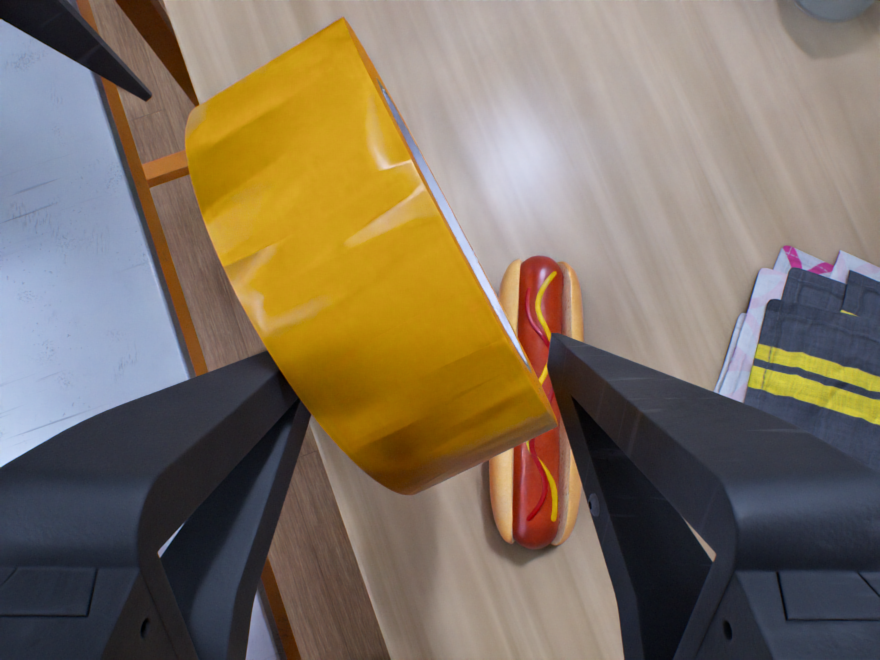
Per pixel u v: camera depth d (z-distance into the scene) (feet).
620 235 1.147
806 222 1.151
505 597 1.068
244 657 0.354
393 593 1.068
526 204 1.154
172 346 1.390
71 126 1.452
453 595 1.068
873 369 1.062
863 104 1.180
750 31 1.197
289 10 1.199
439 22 1.197
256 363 0.389
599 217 1.151
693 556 0.348
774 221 1.151
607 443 0.401
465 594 1.069
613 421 0.350
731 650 0.237
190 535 0.357
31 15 0.338
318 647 3.798
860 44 1.195
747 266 1.141
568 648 1.058
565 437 1.021
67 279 1.408
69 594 0.227
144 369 1.383
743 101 1.180
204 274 4.079
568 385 0.432
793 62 1.190
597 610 1.066
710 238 1.147
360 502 1.087
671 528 0.360
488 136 1.170
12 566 0.236
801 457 0.256
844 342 1.070
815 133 1.173
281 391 0.385
